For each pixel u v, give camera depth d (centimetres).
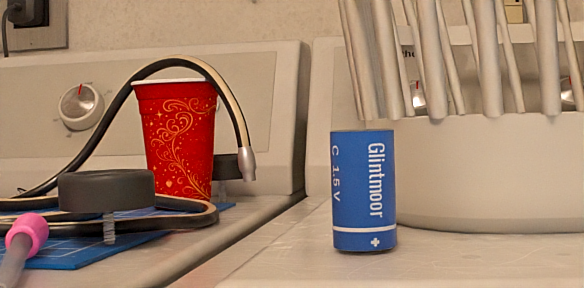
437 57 33.8
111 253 45.0
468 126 33.7
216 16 103.3
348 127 77.5
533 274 25.7
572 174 33.0
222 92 62.7
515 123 33.1
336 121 78.0
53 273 39.9
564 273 25.6
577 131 32.6
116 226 50.6
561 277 25.0
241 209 67.2
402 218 38.1
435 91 34.0
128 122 84.1
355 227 30.7
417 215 36.6
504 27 64.0
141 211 64.9
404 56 80.0
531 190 33.4
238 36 102.8
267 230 54.0
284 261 30.2
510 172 33.5
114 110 68.9
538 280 25.0
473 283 25.3
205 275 38.8
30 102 88.0
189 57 65.0
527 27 64.0
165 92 63.5
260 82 83.4
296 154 81.0
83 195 44.5
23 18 104.5
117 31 106.0
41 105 87.5
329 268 28.4
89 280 38.0
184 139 64.3
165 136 64.2
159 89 63.5
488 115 33.2
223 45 86.7
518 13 95.4
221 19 103.2
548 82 32.3
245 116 81.8
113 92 86.4
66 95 85.0
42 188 67.0
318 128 78.1
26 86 89.2
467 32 64.9
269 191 78.8
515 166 33.4
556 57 32.3
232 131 81.2
